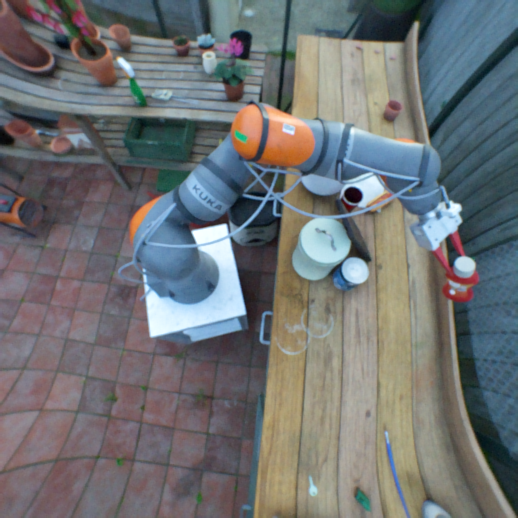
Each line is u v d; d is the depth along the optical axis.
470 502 0.804
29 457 1.555
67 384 1.664
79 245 1.986
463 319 1.717
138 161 1.876
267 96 2.510
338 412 0.864
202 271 1.002
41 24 1.567
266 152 0.606
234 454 1.556
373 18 2.527
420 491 0.799
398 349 0.933
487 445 0.826
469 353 1.627
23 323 1.788
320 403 0.874
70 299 1.850
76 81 1.464
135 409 1.628
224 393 1.672
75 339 1.760
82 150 1.915
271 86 2.557
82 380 1.674
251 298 1.872
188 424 1.607
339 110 1.299
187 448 1.561
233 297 1.148
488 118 1.719
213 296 1.149
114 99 1.420
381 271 1.027
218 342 1.773
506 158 1.551
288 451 0.824
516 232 1.425
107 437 1.570
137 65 1.515
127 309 1.836
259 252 1.987
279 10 3.002
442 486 0.807
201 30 2.610
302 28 2.902
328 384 0.894
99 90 1.444
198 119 1.376
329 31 2.877
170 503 1.474
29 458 1.554
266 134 0.581
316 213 1.107
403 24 2.520
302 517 0.770
